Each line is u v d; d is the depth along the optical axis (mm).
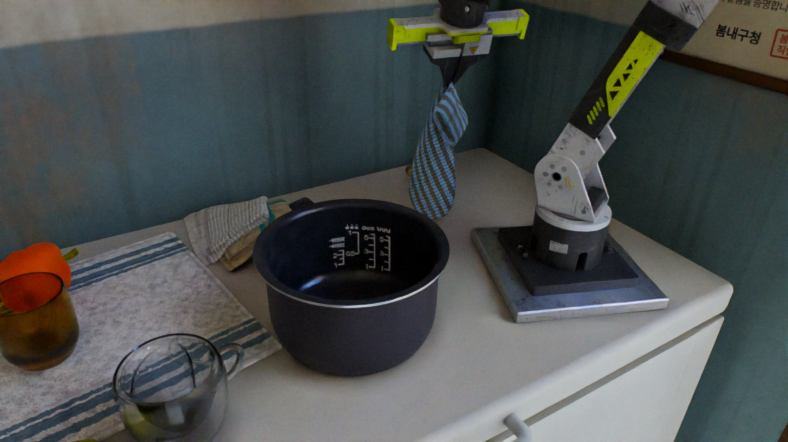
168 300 703
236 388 587
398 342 580
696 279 763
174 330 656
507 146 1202
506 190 984
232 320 673
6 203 807
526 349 643
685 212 877
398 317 562
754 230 789
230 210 841
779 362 804
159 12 800
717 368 895
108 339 641
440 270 575
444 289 738
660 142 884
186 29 829
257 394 580
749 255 805
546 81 1059
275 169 1010
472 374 608
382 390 587
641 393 749
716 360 894
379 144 1103
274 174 1014
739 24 731
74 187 847
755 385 845
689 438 977
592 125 636
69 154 822
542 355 634
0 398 563
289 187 1042
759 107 742
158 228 860
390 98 1068
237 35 871
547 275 713
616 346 653
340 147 1060
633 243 840
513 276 736
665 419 848
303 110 986
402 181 1009
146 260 778
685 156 853
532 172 1155
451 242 837
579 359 630
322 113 1008
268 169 1003
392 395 582
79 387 578
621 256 780
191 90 872
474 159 1096
